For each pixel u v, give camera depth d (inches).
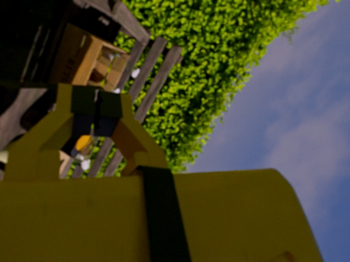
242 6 60.25
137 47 41.81
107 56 34.97
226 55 64.81
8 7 33.49
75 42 27.76
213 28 60.64
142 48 41.87
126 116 3.24
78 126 3.12
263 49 59.15
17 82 12.76
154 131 73.38
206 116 64.71
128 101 3.44
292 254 2.96
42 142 2.30
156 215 2.08
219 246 2.40
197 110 65.43
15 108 12.74
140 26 34.08
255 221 2.93
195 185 2.74
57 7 43.21
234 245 2.52
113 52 35.40
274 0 60.00
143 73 43.08
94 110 3.00
